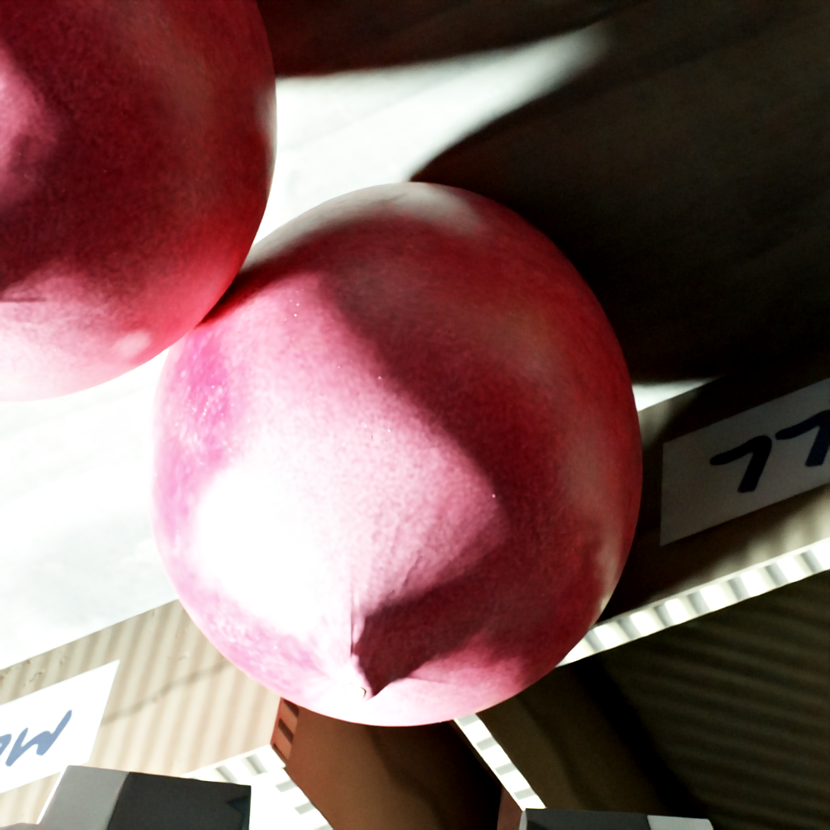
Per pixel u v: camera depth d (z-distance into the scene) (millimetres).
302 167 394
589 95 379
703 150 383
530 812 164
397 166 392
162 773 411
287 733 406
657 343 408
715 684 433
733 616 422
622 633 373
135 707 435
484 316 327
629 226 394
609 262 399
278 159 394
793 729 439
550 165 388
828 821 453
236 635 339
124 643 457
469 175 392
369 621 320
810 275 396
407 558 321
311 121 389
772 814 454
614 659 432
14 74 289
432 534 321
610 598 376
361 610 320
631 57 374
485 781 477
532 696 413
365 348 322
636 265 399
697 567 370
